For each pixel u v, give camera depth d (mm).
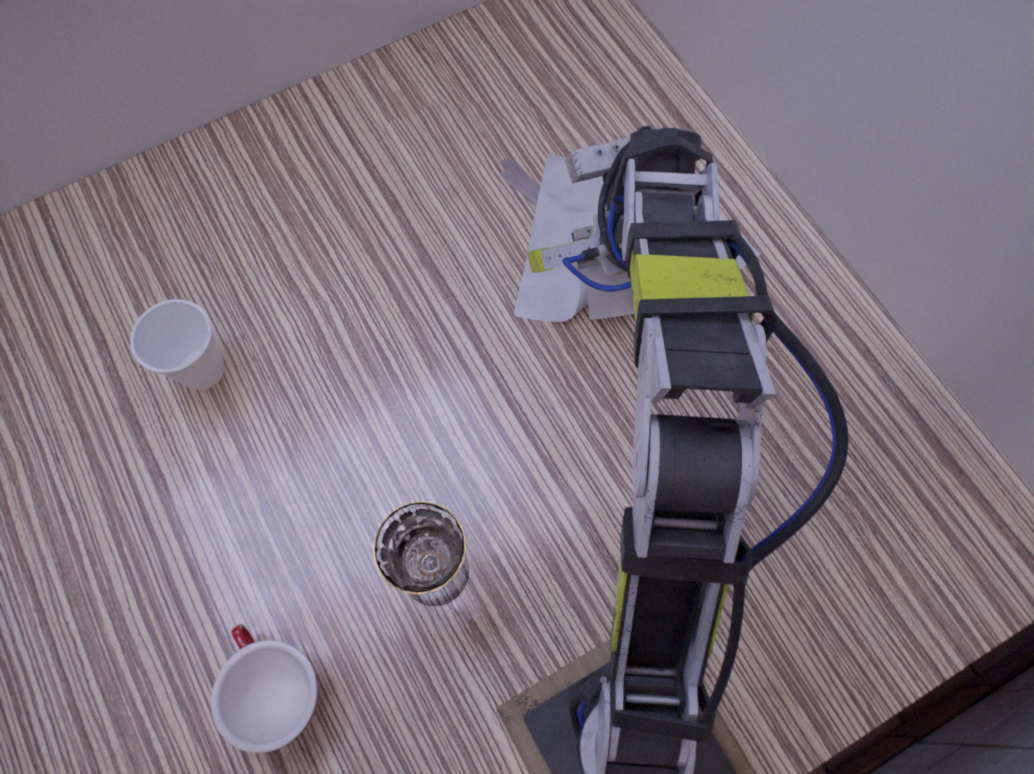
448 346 944
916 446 897
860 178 887
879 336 944
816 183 959
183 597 846
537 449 899
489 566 854
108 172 1034
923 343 924
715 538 523
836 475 525
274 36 1002
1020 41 644
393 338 949
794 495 878
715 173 684
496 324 954
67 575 855
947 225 806
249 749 737
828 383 519
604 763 650
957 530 863
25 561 860
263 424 912
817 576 848
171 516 876
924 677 811
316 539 866
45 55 875
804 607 837
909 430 903
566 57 1094
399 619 836
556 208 999
